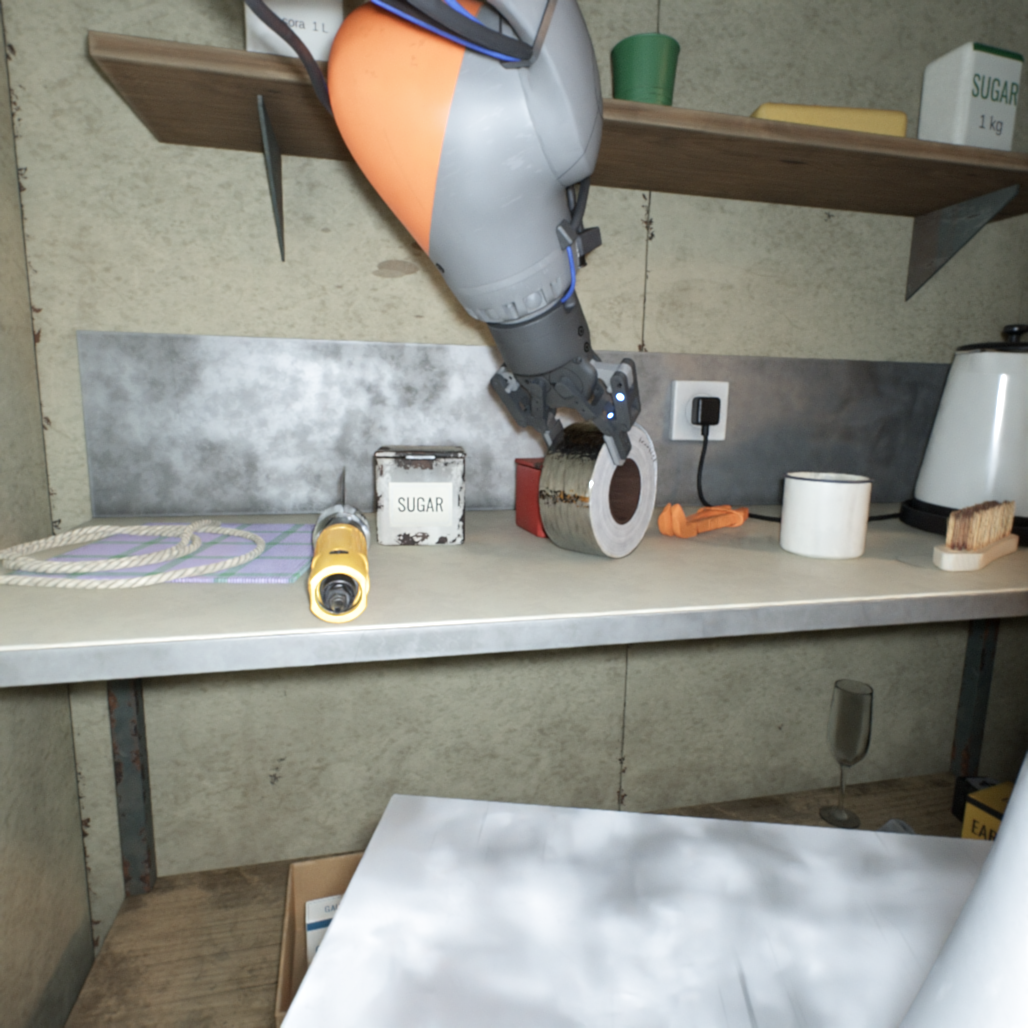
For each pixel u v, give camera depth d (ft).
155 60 1.848
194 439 2.624
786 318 3.189
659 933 0.797
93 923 2.903
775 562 2.066
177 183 2.515
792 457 3.259
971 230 2.907
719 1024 0.681
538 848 0.944
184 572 1.710
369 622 1.440
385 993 0.709
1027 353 2.325
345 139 1.352
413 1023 0.676
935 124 2.781
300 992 0.709
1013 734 3.984
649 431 3.063
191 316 2.600
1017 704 3.951
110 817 2.845
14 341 2.350
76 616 1.443
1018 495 2.364
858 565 2.047
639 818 1.017
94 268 2.498
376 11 1.234
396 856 0.922
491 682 3.148
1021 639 3.874
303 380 2.681
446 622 1.458
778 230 3.105
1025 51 3.248
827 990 0.723
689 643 3.363
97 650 1.293
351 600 1.405
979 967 0.315
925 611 1.747
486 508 2.945
